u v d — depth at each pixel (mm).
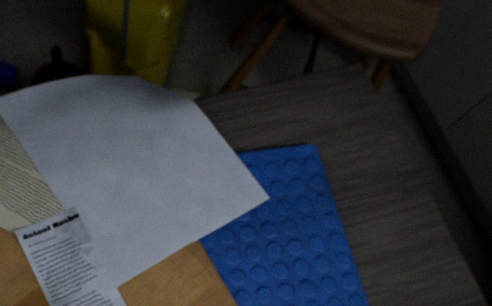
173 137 514
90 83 550
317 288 475
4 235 465
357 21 982
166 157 505
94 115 517
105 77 571
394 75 1482
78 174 487
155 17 1114
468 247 1328
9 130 505
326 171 518
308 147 520
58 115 513
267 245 485
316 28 986
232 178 504
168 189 493
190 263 467
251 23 1358
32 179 483
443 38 1232
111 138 505
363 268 488
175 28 1267
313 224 494
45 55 1434
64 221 471
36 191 479
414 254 496
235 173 506
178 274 463
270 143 524
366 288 482
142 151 503
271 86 546
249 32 1394
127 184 487
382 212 508
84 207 477
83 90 539
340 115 540
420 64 1319
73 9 1488
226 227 488
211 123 523
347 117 539
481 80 1165
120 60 1249
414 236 502
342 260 485
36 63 1424
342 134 533
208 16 1508
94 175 487
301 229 492
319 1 996
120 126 513
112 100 532
